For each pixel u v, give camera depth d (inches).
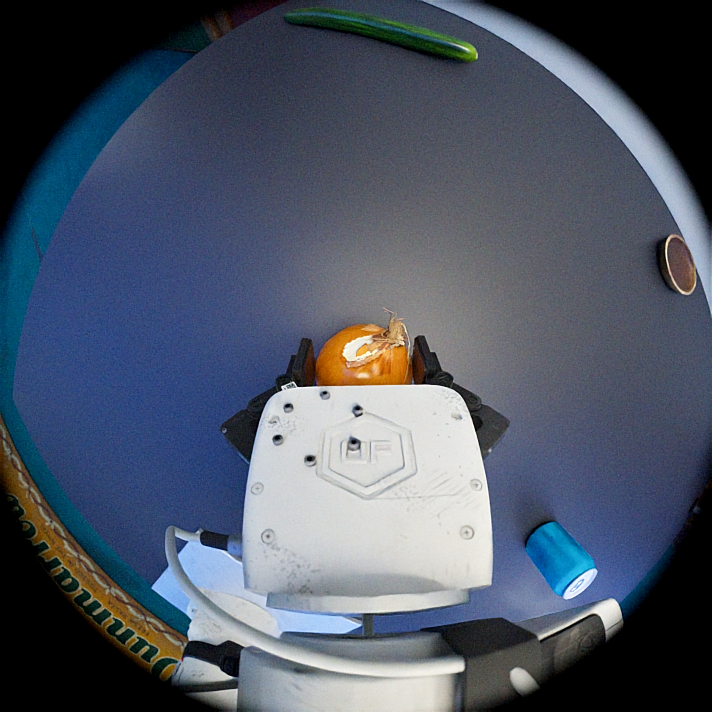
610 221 10.14
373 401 5.02
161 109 9.66
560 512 11.90
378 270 10.76
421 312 10.90
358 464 3.99
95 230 10.53
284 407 4.85
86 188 10.17
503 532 11.99
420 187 10.35
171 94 9.52
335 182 10.38
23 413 12.02
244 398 11.35
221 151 10.17
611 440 11.43
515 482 11.65
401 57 9.34
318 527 3.16
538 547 10.60
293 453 4.16
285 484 3.71
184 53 31.72
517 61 8.93
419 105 9.81
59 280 10.83
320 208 10.51
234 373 11.25
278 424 4.67
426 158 10.18
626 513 12.08
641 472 11.71
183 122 9.87
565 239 10.40
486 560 2.73
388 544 2.95
